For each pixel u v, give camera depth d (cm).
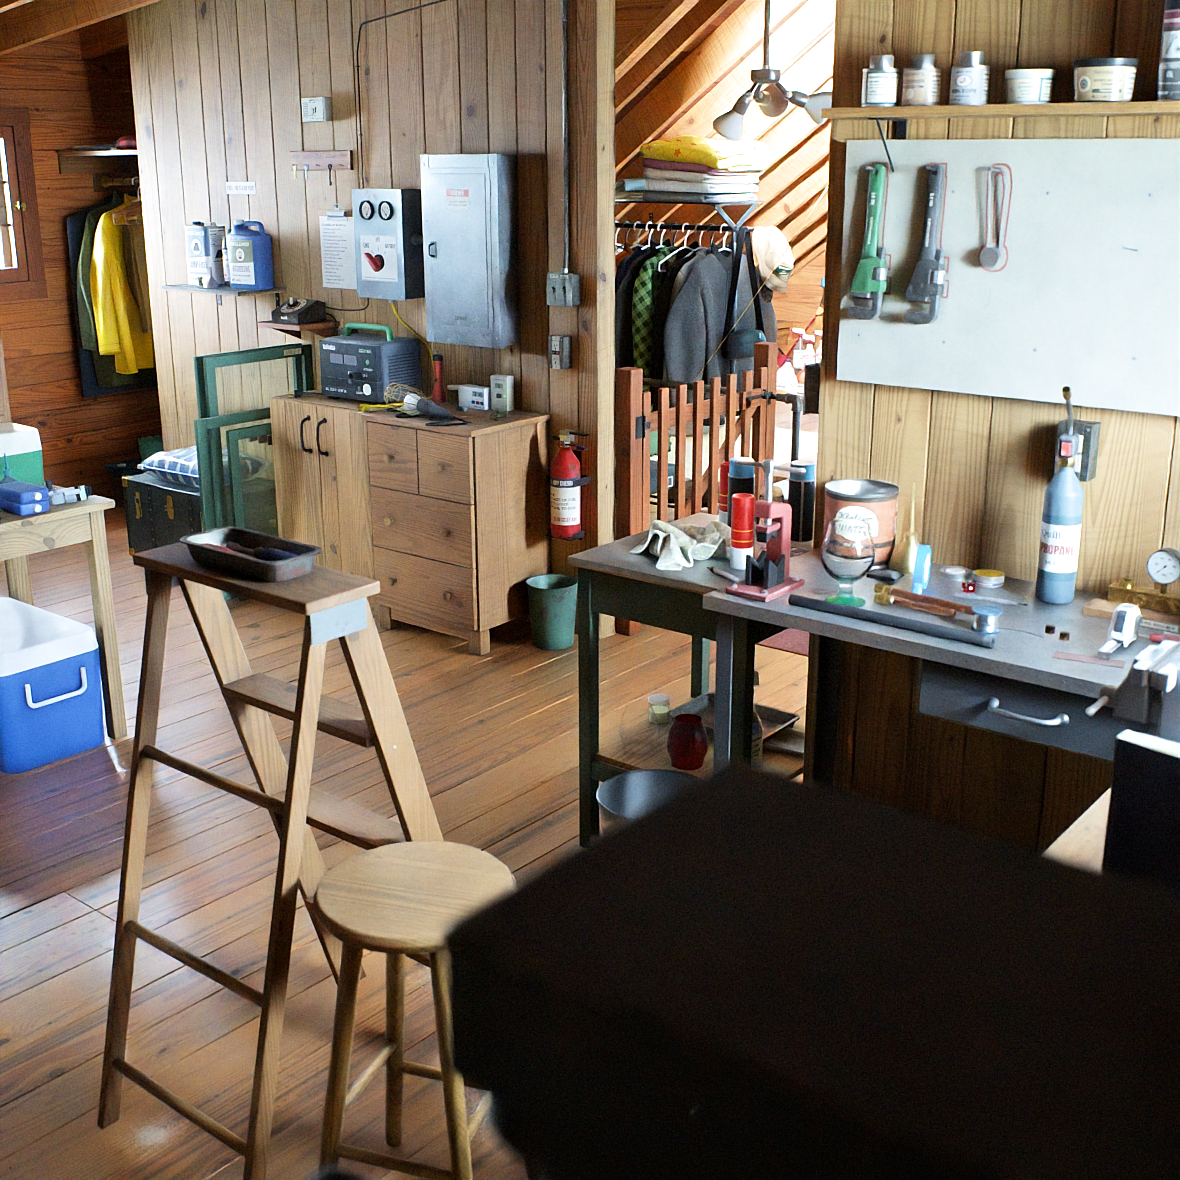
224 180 593.9
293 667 492.4
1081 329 269.3
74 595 575.4
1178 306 257.0
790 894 40.7
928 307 288.2
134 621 542.5
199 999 296.8
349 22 526.8
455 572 498.2
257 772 270.8
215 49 578.5
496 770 408.7
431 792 394.7
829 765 331.0
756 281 640.4
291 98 556.3
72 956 312.9
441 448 488.3
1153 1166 29.4
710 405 539.0
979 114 259.2
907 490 304.5
